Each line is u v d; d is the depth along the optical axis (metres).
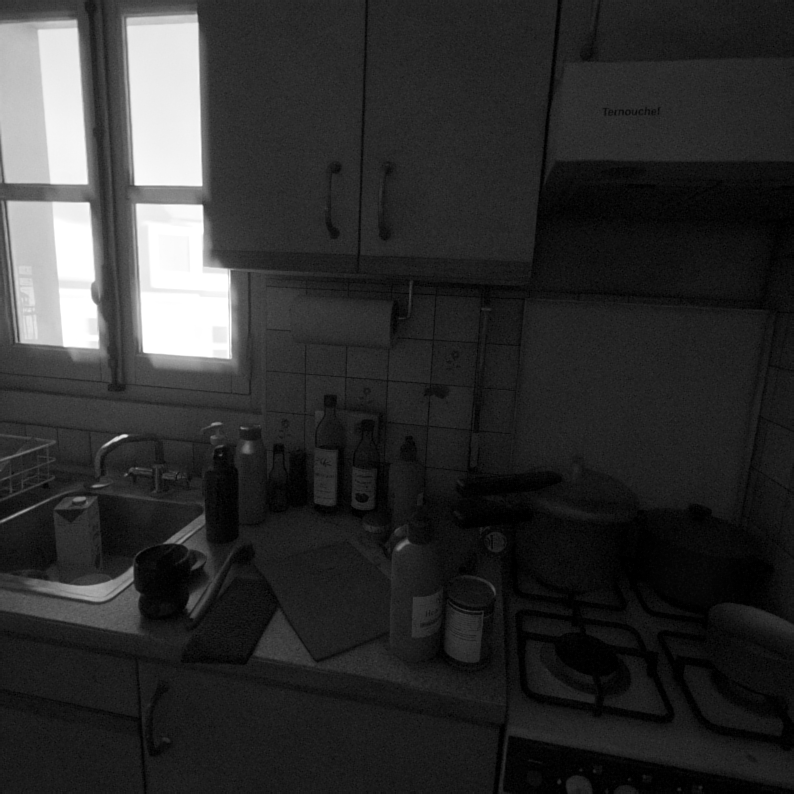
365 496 1.204
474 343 1.201
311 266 0.915
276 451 1.199
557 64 0.790
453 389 1.230
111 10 1.245
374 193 0.875
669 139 0.653
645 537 0.994
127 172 1.322
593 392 1.124
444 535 1.151
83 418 1.450
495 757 0.741
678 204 0.910
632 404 1.113
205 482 1.047
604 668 0.782
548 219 1.132
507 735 0.700
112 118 1.296
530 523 0.989
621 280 1.129
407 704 0.716
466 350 1.207
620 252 1.119
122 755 0.873
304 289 1.250
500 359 1.197
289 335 1.280
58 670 0.863
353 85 0.849
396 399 1.260
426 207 0.864
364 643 0.786
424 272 0.881
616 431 1.128
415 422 1.263
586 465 1.151
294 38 0.852
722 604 0.828
